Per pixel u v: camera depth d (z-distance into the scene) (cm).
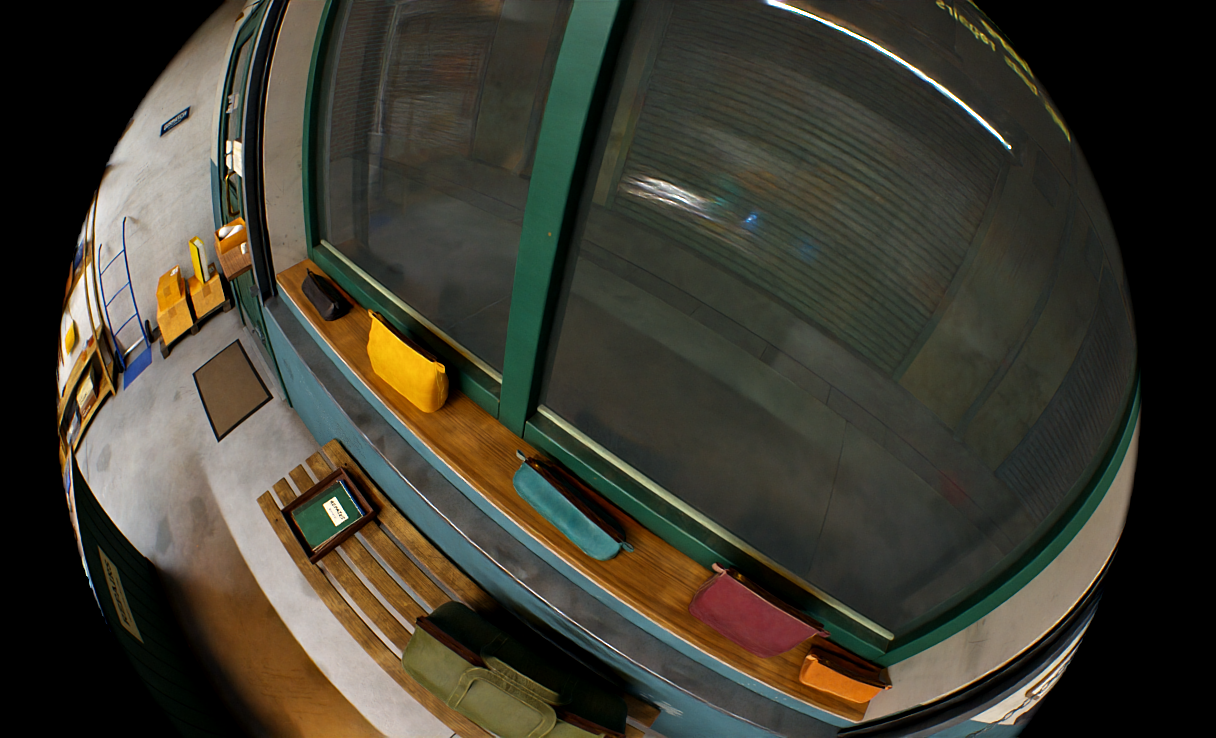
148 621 41.6
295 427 164.8
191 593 86.4
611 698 74.3
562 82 36.5
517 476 67.3
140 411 122.7
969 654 31.3
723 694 55.6
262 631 96.5
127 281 112.8
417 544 106.0
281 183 76.5
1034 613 20.4
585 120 38.2
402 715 98.0
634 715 84.9
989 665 24.0
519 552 68.2
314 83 60.1
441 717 73.4
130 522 79.9
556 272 53.3
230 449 142.6
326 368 84.0
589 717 65.5
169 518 101.3
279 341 125.2
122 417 109.9
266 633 96.9
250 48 47.6
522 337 61.5
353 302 91.2
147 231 115.9
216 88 100.3
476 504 72.3
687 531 64.1
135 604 37.3
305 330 90.2
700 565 66.1
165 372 149.2
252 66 40.2
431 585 98.9
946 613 41.7
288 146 70.7
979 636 31.9
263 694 76.6
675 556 66.5
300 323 91.4
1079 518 17.4
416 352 68.9
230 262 84.5
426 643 69.4
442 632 69.4
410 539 106.3
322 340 84.3
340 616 83.6
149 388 135.7
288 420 165.9
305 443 161.3
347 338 82.7
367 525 104.9
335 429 119.7
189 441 133.0
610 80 36.2
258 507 131.5
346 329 84.4
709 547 62.8
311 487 103.0
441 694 67.3
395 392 76.3
